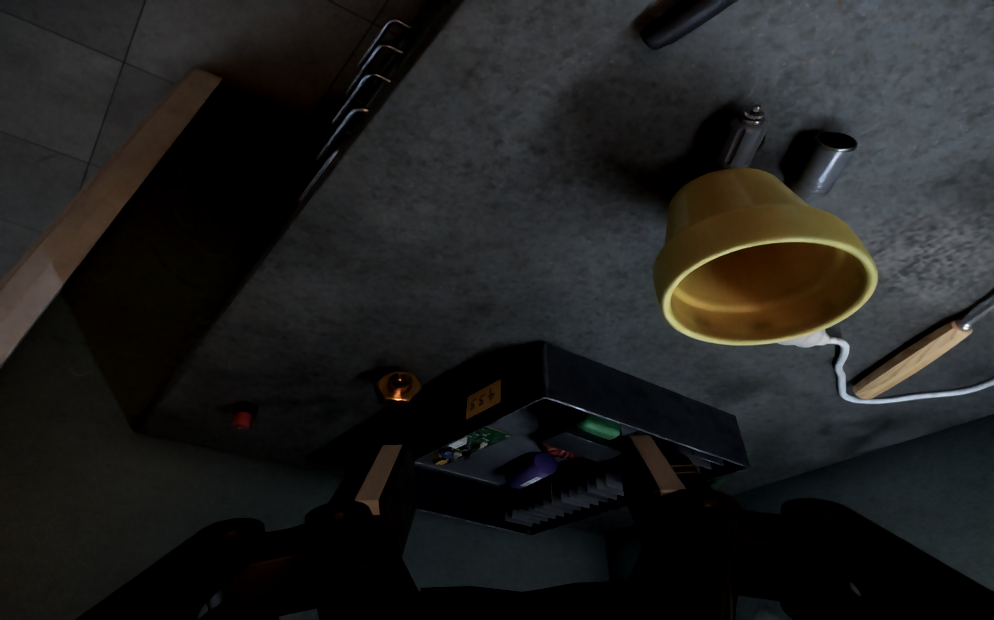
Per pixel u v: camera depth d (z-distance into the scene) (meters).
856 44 0.338
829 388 0.628
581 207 0.439
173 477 0.747
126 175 0.978
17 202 1.545
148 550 0.686
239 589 0.119
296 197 1.055
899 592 0.094
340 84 1.257
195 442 0.772
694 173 0.412
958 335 0.518
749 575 0.120
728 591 0.101
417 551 0.843
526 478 0.759
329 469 0.829
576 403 0.543
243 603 0.120
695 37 0.337
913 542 0.669
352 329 0.567
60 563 0.640
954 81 0.354
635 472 0.152
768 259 0.401
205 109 1.189
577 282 0.505
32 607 0.607
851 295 0.349
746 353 0.581
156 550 0.690
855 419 0.679
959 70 0.349
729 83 0.359
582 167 0.410
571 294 0.518
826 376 0.610
